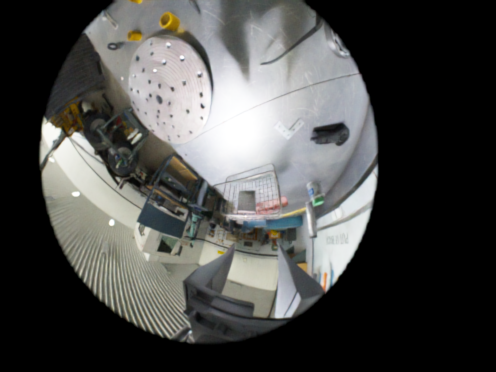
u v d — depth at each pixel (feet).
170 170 8.976
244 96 0.513
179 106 0.552
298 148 0.599
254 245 18.783
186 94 0.482
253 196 1.256
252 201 1.214
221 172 1.205
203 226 12.910
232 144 0.830
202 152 1.031
